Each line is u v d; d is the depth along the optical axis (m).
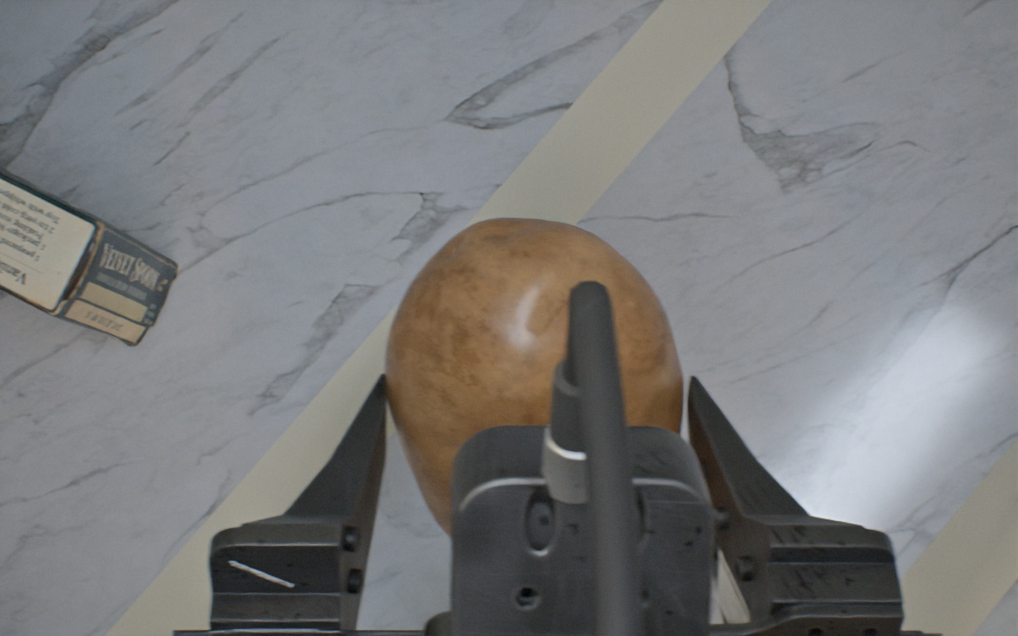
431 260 0.488
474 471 0.352
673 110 0.688
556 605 0.354
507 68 0.695
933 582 0.660
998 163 0.677
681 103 0.688
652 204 0.684
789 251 0.678
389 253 0.689
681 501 0.347
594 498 0.285
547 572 0.351
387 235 0.690
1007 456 0.663
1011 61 0.681
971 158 0.678
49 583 0.683
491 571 0.351
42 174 0.703
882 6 0.687
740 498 0.461
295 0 0.704
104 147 0.702
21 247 0.607
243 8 0.705
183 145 0.700
